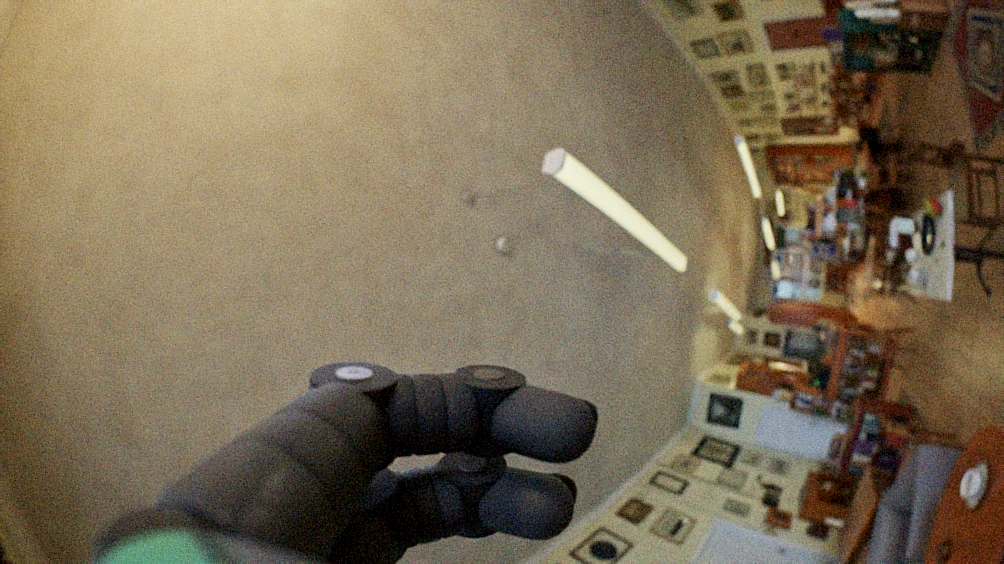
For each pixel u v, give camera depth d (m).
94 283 0.979
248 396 1.513
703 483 4.563
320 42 1.545
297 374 1.686
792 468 4.506
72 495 0.785
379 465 0.067
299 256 1.652
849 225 3.786
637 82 3.827
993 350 0.754
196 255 1.312
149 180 1.119
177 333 1.270
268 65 1.396
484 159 2.382
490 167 2.424
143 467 1.115
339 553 0.054
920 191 2.322
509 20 2.391
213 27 1.161
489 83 2.336
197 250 1.313
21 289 0.687
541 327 2.957
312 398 0.063
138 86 0.989
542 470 3.226
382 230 1.949
